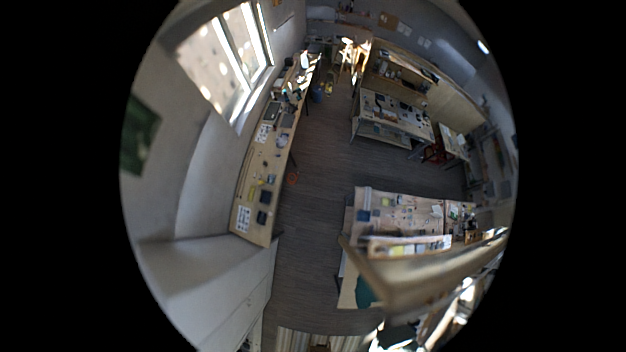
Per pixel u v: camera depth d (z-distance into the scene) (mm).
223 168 1172
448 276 352
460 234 1096
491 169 1319
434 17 1184
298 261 1882
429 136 1658
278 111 1818
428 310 318
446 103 1417
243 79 1311
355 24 2378
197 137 669
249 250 1118
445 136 1738
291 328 1395
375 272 626
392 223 1345
